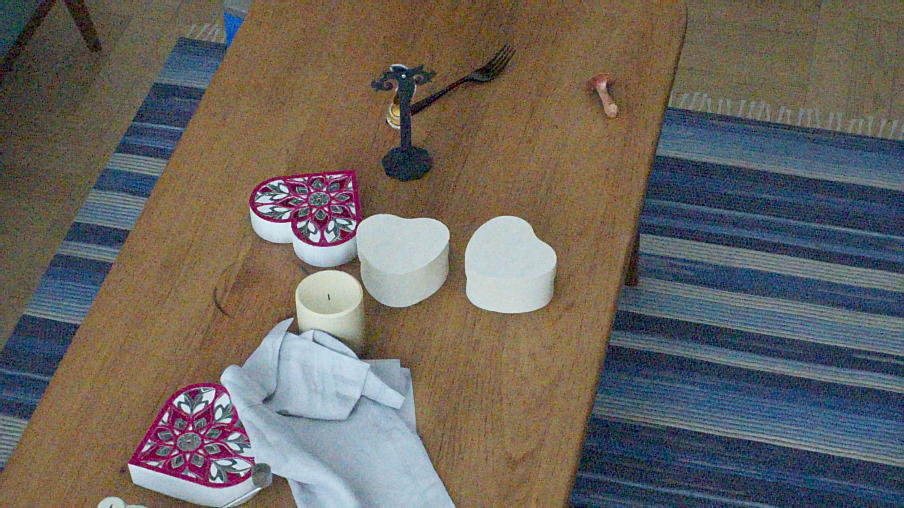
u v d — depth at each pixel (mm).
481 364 1885
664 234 2751
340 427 1815
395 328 1924
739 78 3023
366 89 2211
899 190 2814
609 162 2109
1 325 2640
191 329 1927
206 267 1994
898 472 2418
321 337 1836
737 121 2939
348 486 1732
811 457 2438
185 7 3185
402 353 1898
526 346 1903
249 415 1776
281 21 2311
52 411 1847
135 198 2825
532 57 2251
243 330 1925
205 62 3068
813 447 2450
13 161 2898
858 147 2889
